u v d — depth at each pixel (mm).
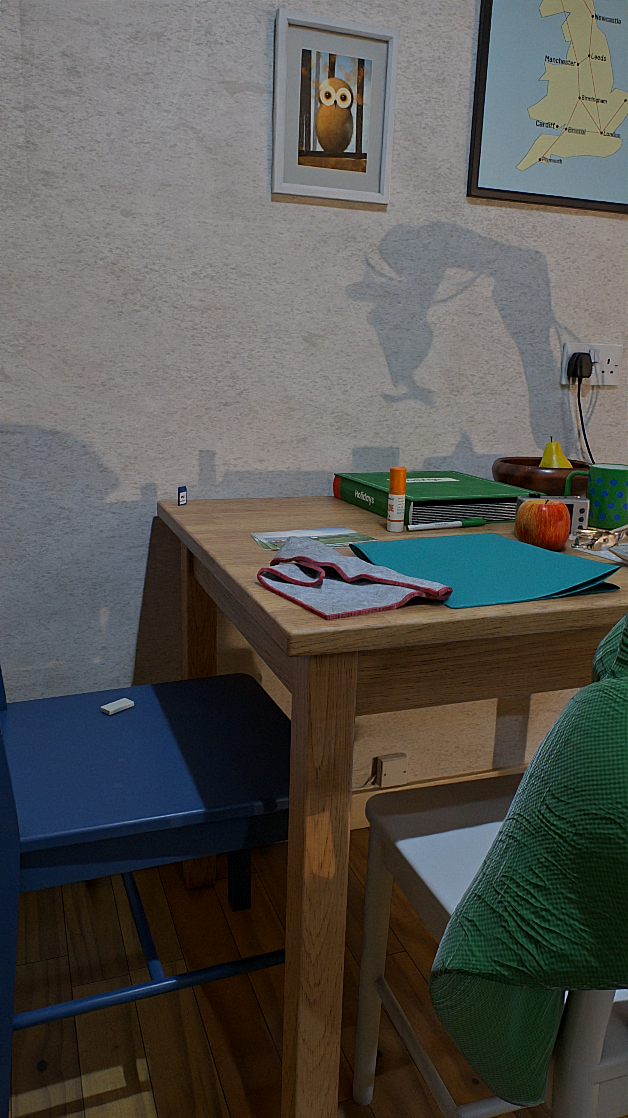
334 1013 949
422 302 1573
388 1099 1134
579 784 490
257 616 879
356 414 1578
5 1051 979
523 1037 628
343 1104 1125
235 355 1473
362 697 879
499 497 1339
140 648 1537
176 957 1390
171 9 1313
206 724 1231
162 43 1320
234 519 1312
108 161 1332
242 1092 1138
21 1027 989
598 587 967
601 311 1713
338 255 1496
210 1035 1232
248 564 1028
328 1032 953
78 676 1508
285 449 1546
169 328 1424
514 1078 636
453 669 911
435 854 922
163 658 1557
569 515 1149
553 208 1622
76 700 1302
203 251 1414
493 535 1155
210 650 1467
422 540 1111
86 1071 1164
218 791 1042
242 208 1420
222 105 1371
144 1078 1156
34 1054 1189
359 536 1195
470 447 1680
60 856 958
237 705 1301
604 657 561
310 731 853
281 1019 1266
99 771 1083
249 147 1401
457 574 997
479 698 933
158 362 1430
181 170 1373
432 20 1458
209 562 1085
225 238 1422
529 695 1879
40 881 955
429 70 1476
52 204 1318
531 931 501
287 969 964
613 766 474
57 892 1548
